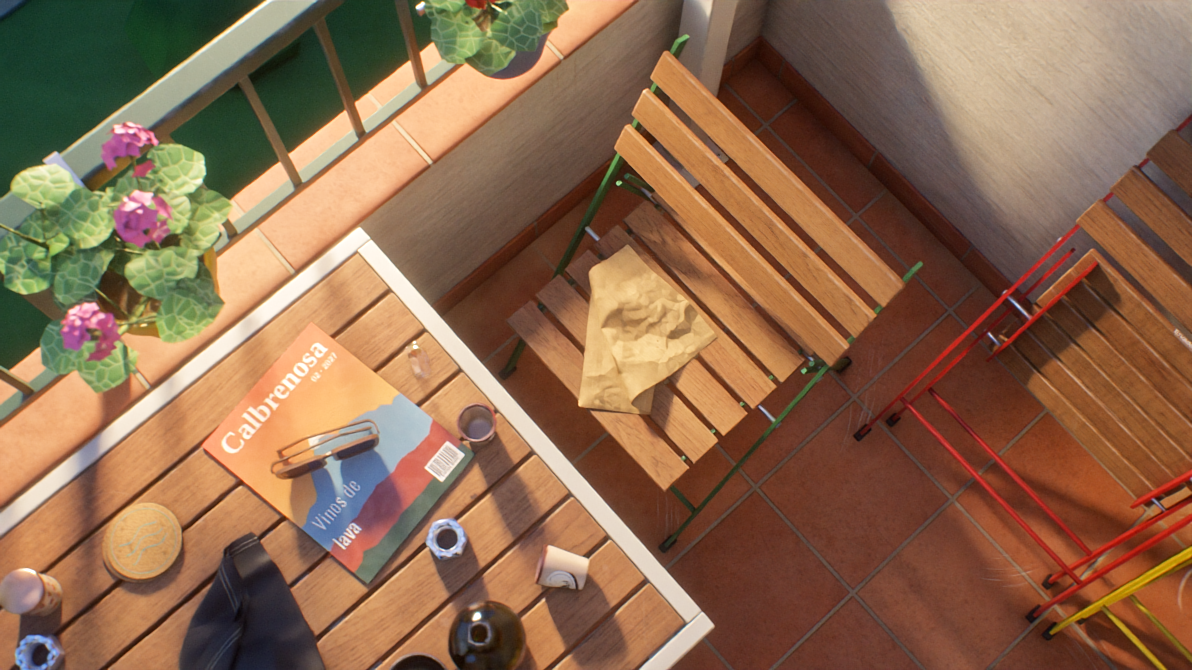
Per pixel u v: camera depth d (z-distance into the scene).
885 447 2.499
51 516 1.720
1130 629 2.416
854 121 2.566
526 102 2.053
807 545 2.451
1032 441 2.505
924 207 2.562
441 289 2.451
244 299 1.907
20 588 1.627
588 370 2.062
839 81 2.505
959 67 2.151
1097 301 1.973
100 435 1.750
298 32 1.544
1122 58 1.818
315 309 1.797
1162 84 1.789
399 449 1.744
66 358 1.376
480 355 2.537
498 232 2.431
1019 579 2.437
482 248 2.437
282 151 1.770
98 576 1.700
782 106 2.680
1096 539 2.458
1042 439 2.506
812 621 2.414
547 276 2.580
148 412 1.758
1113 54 1.827
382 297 1.814
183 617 1.688
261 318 1.794
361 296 1.802
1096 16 1.802
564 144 2.320
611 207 2.620
